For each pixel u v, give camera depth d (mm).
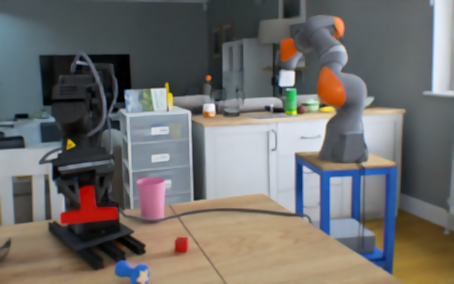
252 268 793
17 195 2721
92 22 6780
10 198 1191
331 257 829
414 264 2275
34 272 803
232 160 2586
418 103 2947
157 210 1043
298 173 2313
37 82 6645
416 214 3004
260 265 804
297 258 829
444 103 2731
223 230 978
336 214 2838
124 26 6930
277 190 2692
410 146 3044
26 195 2729
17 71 6545
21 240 960
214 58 6983
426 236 2635
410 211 3060
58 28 6645
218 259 833
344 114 2094
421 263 2281
